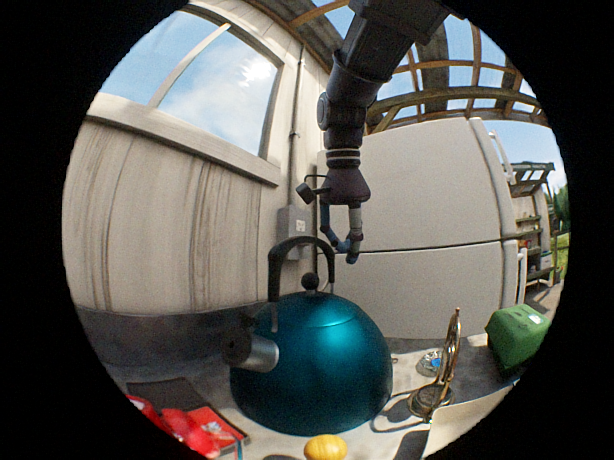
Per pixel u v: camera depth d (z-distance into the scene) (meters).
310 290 0.220
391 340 0.297
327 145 0.259
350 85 0.168
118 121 0.103
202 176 0.272
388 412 0.105
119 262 0.132
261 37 0.368
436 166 0.373
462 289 0.298
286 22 0.514
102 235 0.109
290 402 0.100
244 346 0.107
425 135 0.394
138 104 0.128
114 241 0.128
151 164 0.184
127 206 0.151
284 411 0.095
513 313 0.119
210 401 0.106
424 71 0.836
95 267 0.089
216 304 0.268
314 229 0.581
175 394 0.087
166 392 0.080
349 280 0.466
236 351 0.105
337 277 0.487
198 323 0.216
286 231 0.410
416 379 0.154
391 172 0.443
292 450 0.057
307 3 0.372
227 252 0.307
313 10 0.422
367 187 0.269
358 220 0.258
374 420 0.097
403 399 0.121
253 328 0.132
